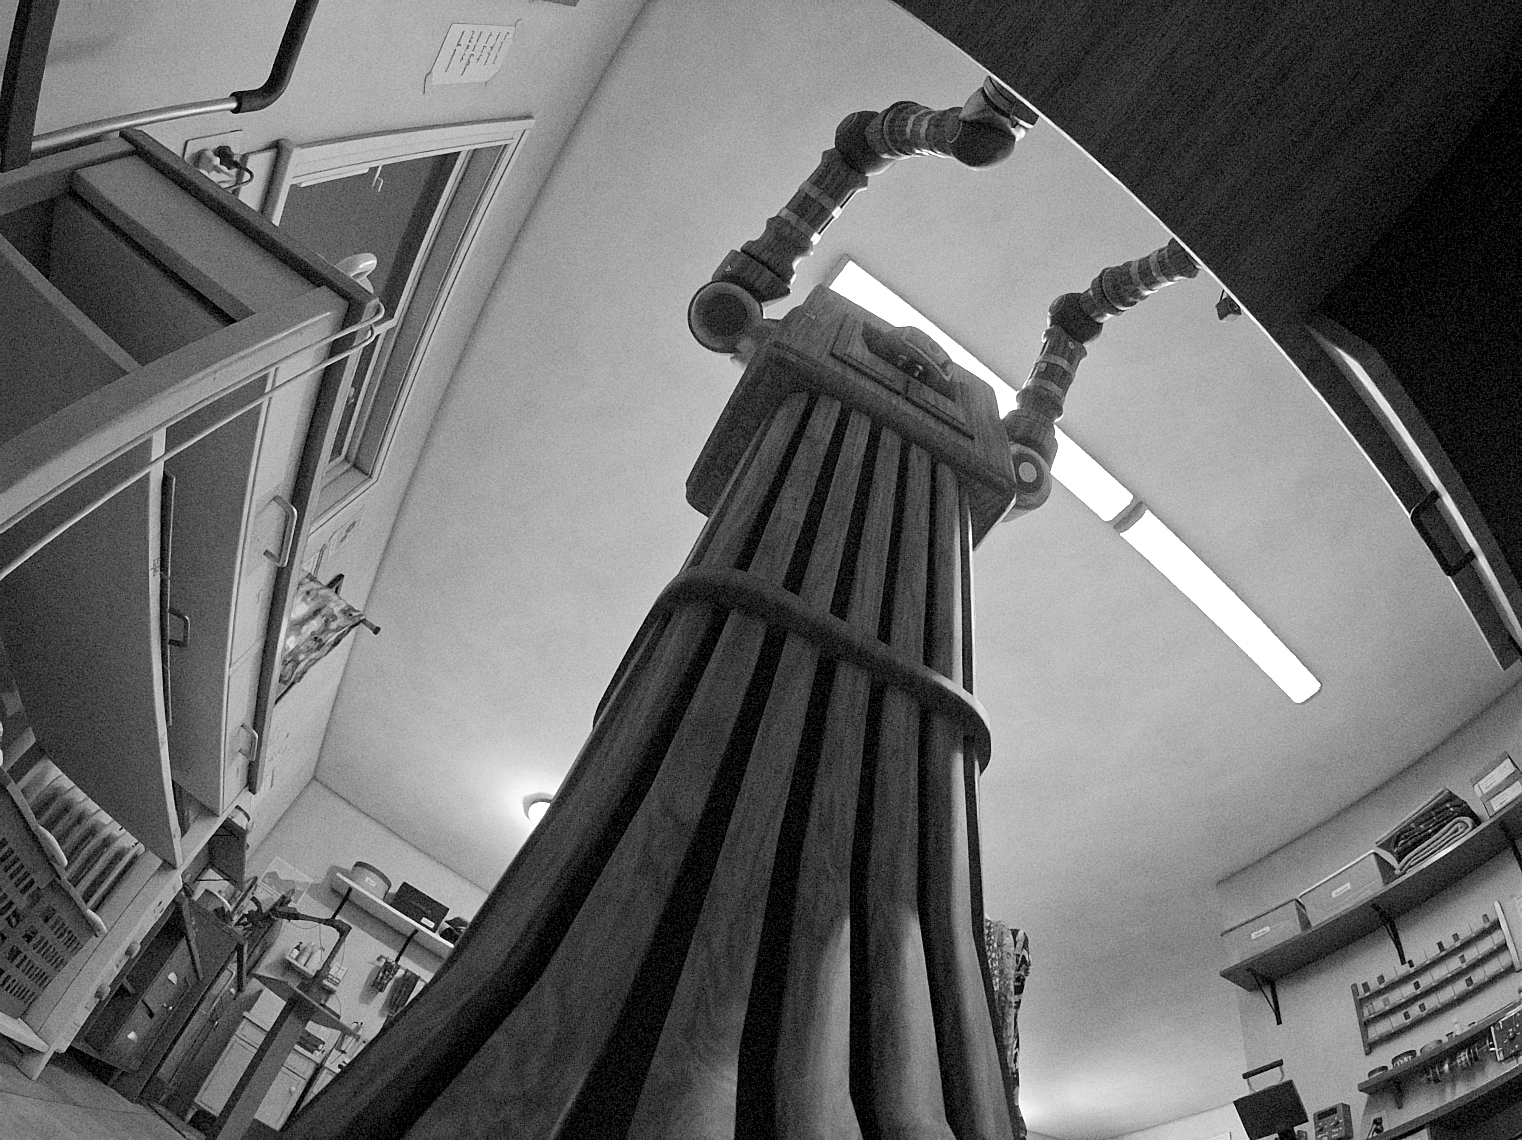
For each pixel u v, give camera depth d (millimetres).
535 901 263
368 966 3969
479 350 2523
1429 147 402
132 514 583
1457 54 349
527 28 1400
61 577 699
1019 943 1862
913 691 473
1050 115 492
